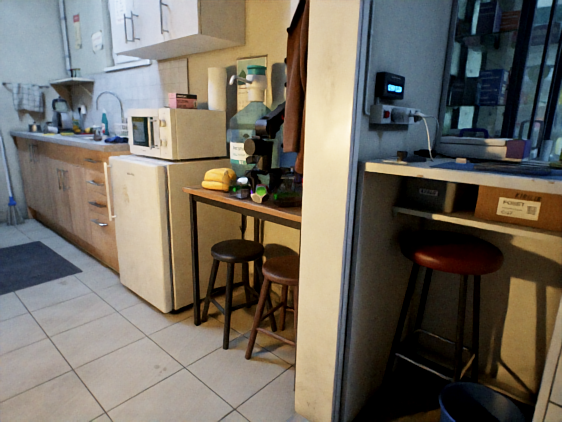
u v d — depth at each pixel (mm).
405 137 1257
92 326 1815
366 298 1181
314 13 983
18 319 1861
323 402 1206
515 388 1321
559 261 1170
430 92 1358
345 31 929
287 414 1299
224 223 2071
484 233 1308
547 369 787
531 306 1245
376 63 1016
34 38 3462
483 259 1065
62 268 2489
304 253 1154
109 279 2345
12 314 1906
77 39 3443
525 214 995
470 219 1058
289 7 1718
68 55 3611
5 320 1850
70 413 1280
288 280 1413
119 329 1795
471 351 1303
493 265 1066
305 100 1150
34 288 2199
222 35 1834
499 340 1334
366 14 914
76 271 2445
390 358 1296
